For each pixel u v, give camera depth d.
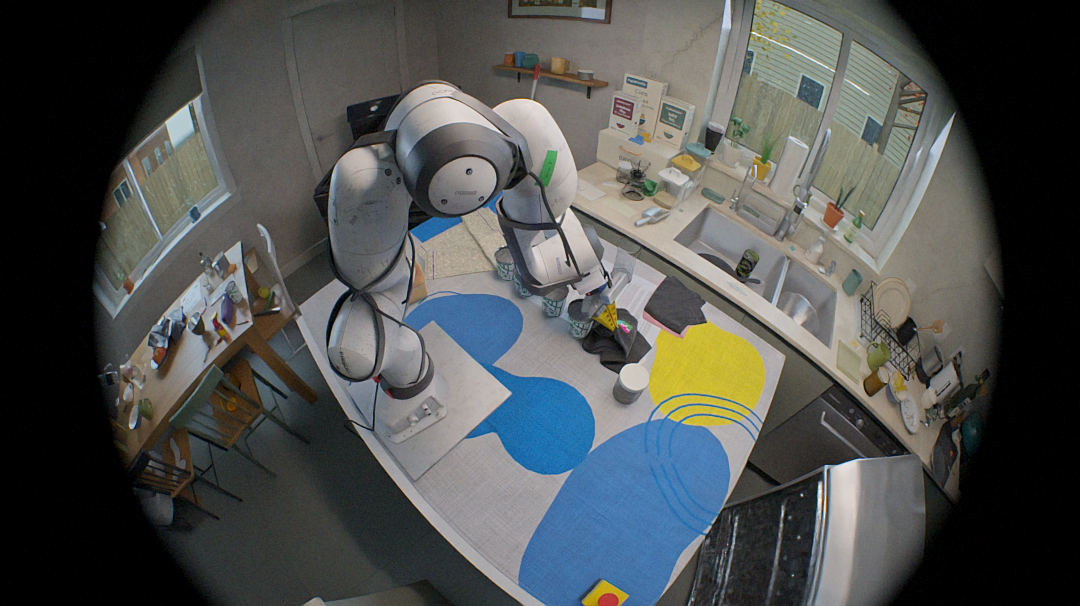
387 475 1.366
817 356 0.832
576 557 0.553
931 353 0.657
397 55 1.858
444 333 0.899
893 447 0.629
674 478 0.670
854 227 0.972
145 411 0.512
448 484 0.647
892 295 0.804
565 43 1.431
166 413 0.614
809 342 0.869
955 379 0.489
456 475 0.663
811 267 1.129
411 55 1.946
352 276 0.380
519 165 0.370
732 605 0.673
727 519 1.074
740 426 0.750
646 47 1.171
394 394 0.646
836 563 0.376
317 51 1.344
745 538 0.867
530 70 1.571
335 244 0.347
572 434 0.745
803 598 0.389
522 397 0.802
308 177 1.936
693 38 0.993
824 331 1.002
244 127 1.245
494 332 0.923
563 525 0.602
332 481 1.285
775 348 0.961
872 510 0.418
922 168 0.562
